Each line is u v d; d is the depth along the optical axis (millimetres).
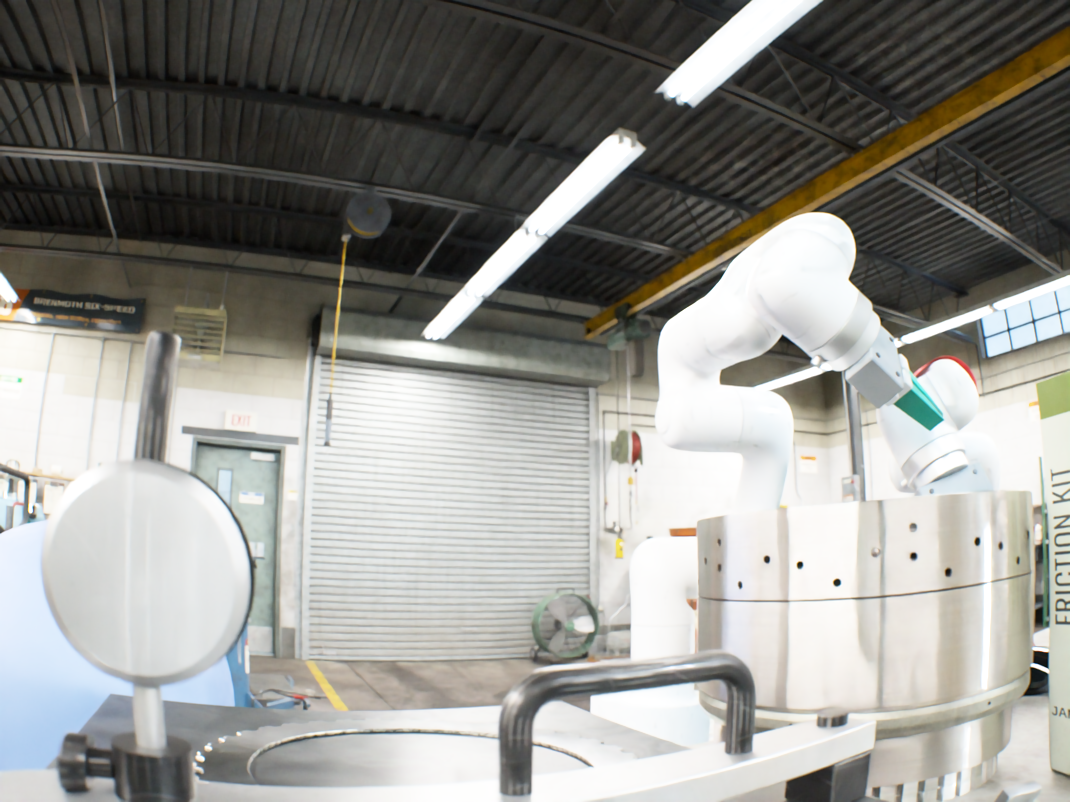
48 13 3064
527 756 170
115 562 134
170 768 128
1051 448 342
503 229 6492
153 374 153
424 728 348
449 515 6978
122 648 130
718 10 3518
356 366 6899
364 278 7171
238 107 4385
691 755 202
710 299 697
